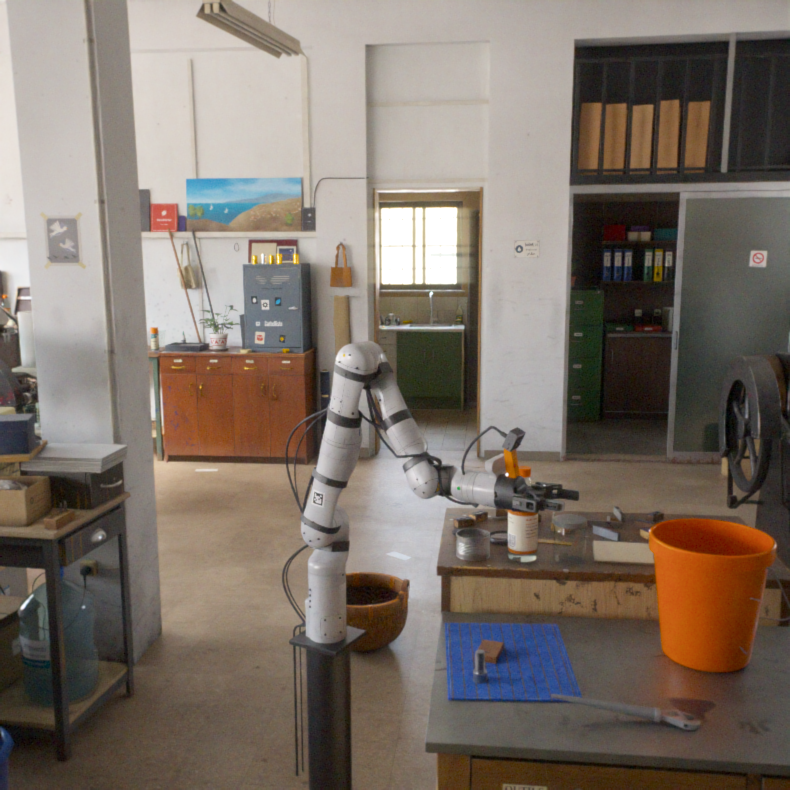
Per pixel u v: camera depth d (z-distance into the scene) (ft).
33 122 11.699
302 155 24.401
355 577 14.043
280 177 24.566
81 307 12.059
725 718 5.808
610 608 7.481
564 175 23.295
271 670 12.732
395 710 11.637
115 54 12.005
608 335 29.800
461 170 23.865
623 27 22.546
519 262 23.793
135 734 11.140
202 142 24.629
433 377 31.642
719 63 23.459
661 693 6.117
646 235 29.804
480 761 5.610
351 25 23.222
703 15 22.312
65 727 10.535
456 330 31.139
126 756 10.675
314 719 7.292
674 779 5.493
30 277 12.062
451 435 27.890
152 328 24.394
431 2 22.922
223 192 24.673
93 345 12.133
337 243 24.218
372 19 23.142
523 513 7.554
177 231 25.127
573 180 23.255
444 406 31.996
